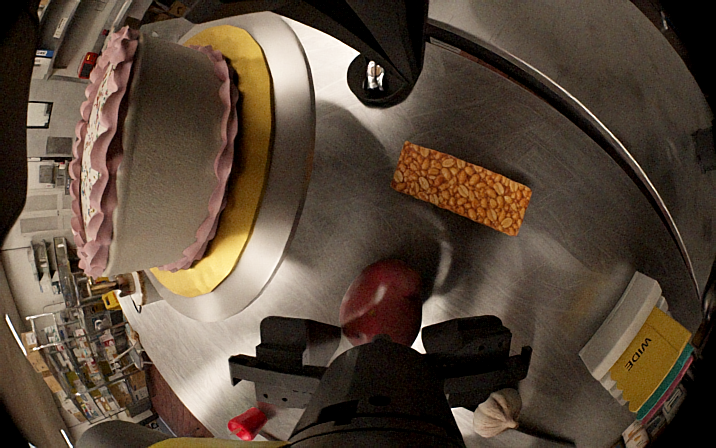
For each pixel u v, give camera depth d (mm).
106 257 97
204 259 169
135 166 94
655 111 95
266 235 147
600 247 148
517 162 183
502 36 185
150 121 95
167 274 199
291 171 137
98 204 81
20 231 1579
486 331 113
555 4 140
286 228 141
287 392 119
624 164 154
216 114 135
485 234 200
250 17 147
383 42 64
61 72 875
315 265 269
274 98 140
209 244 165
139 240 112
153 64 92
